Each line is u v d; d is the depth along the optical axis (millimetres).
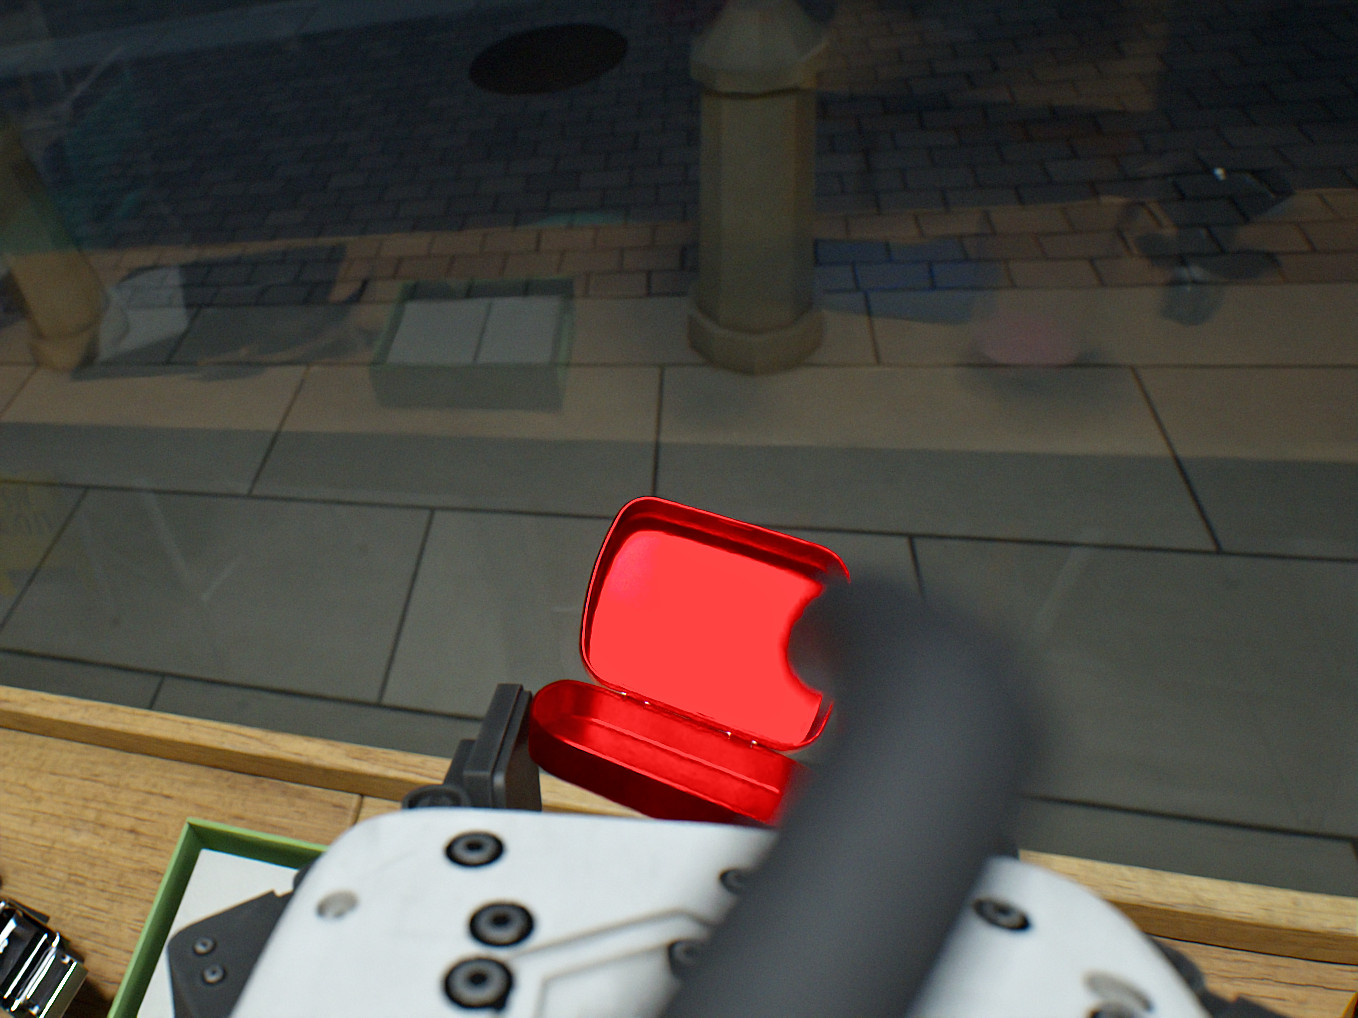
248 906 147
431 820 128
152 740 521
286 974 103
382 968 101
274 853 454
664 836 119
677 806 162
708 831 119
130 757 542
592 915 105
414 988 98
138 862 492
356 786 484
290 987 101
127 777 532
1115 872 362
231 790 511
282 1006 99
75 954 464
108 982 450
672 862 113
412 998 96
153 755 537
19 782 547
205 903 436
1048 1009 87
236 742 500
